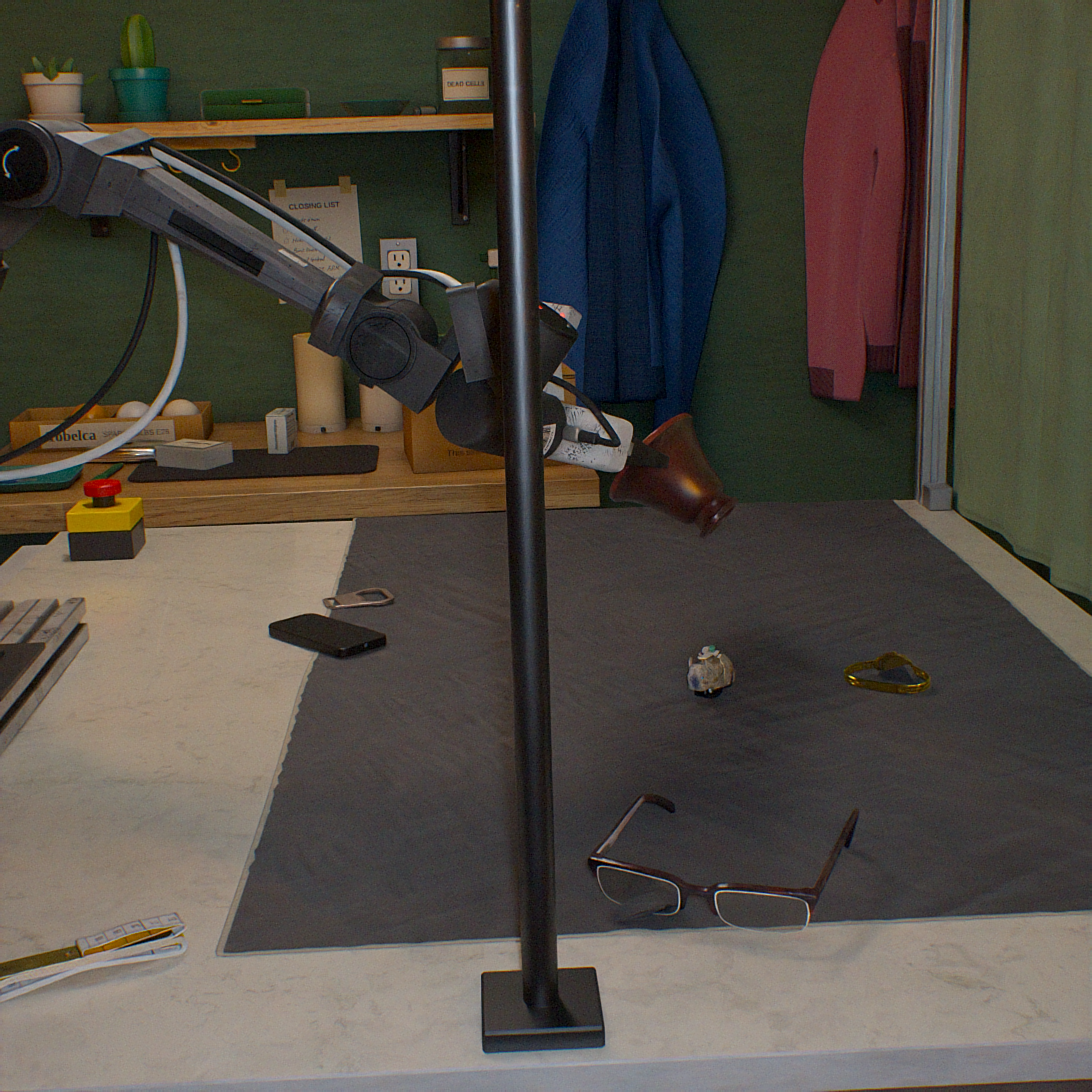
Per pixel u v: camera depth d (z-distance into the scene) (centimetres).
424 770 112.7
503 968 85.8
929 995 82.0
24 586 163.6
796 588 154.7
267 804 107.8
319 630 142.3
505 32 68.1
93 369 261.2
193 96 252.2
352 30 251.8
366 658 137.5
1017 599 149.4
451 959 86.9
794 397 272.6
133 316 259.7
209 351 262.1
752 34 257.3
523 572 74.1
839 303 264.5
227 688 131.2
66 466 113.2
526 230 70.3
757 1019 80.2
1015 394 165.6
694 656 135.5
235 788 110.8
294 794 109.3
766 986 83.3
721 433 273.0
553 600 153.0
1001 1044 77.8
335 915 92.1
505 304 71.2
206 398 264.0
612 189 251.1
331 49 252.2
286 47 251.6
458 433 109.6
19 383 260.8
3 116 250.5
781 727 118.9
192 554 174.5
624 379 253.3
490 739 118.2
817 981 83.6
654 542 173.6
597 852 91.6
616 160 250.1
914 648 136.0
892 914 90.3
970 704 122.5
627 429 115.5
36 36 248.0
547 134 249.7
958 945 86.9
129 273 258.0
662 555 168.2
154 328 260.5
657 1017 80.7
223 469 225.0
